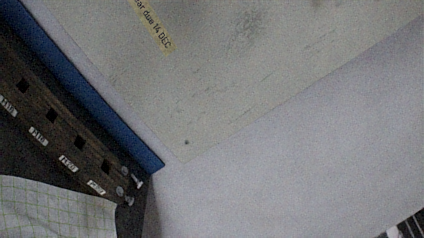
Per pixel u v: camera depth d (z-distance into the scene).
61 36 0.439
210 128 0.551
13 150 0.335
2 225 0.269
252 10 0.406
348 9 0.407
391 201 0.923
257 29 0.427
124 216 0.524
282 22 0.421
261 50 0.451
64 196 0.400
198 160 0.671
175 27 0.415
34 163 0.367
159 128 0.541
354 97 0.583
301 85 0.501
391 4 0.399
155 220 0.834
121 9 0.386
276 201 0.813
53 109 0.404
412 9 0.403
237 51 0.450
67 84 0.492
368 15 0.414
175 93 0.493
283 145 0.662
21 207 0.313
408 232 9.165
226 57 0.455
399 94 0.586
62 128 0.409
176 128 0.544
